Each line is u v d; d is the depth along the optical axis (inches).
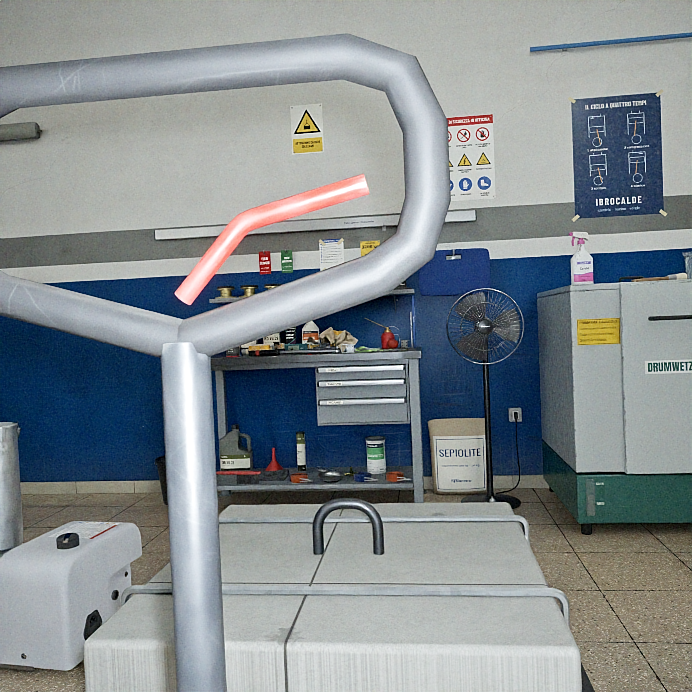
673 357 115.38
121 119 164.34
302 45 16.57
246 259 161.68
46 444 169.67
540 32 151.55
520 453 155.27
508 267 154.18
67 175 166.55
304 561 49.53
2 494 91.20
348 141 157.71
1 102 17.82
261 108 159.99
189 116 162.22
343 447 160.33
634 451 116.70
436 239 16.69
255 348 143.15
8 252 169.17
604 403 118.03
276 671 36.74
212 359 139.15
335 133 158.02
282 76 16.90
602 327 117.62
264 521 59.46
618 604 90.91
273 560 50.03
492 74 153.16
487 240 154.55
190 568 17.26
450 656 35.53
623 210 150.63
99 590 83.30
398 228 16.81
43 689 75.27
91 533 86.75
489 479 142.86
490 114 153.44
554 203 152.44
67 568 77.71
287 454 162.07
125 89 17.38
